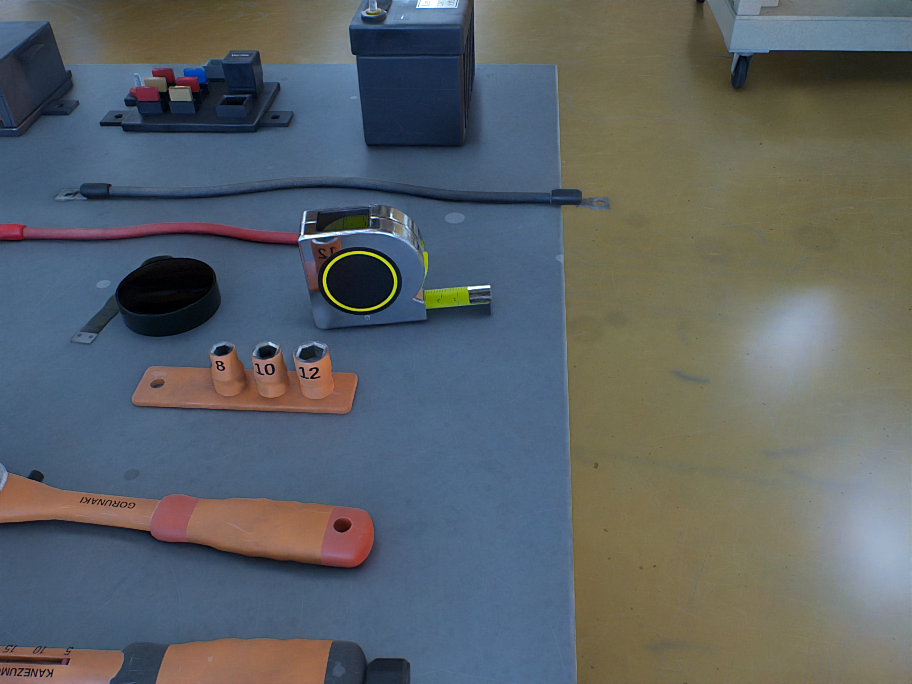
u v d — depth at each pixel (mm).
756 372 1548
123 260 583
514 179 653
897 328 1632
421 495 416
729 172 2118
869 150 2186
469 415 457
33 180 676
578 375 1557
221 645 337
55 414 467
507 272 558
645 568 1233
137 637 360
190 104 740
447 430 449
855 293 1721
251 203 637
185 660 332
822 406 1476
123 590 379
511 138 706
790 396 1498
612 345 1619
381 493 418
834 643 1131
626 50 2752
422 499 414
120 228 601
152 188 643
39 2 3333
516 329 513
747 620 1162
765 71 2593
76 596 377
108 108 778
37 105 766
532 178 653
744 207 1988
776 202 2001
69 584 382
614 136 2286
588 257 1848
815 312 1678
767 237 1888
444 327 516
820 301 1705
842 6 2345
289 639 341
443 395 470
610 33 2873
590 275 1797
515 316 522
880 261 1805
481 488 418
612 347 1615
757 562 1234
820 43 2337
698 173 2118
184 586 379
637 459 1395
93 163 695
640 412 1479
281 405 462
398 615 365
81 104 788
